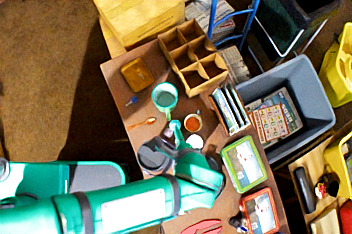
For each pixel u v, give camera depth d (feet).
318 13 2.839
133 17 3.874
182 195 1.379
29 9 7.809
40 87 7.001
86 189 5.129
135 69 3.595
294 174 3.125
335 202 2.761
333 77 3.785
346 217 2.407
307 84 3.937
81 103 6.538
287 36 3.776
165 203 1.345
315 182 3.007
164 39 3.385
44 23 7.484
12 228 1.126
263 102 4.814
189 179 1.432
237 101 2.784
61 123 6.575
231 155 2.804
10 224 1.133
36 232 1.114
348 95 3.604
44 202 1.190
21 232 1.119
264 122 4.547
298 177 3.038
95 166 5.186
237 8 5.841
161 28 4.109
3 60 7.624
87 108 6.460
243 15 5.753
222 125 3.002
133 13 3.890
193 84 3.300
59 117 6.629
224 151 2.844
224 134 3.012
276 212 2.449
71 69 6.844
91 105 6.447
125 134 6.032
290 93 4.712
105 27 4.729
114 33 4.459
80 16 7.162
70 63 6.895
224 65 2.939
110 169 5.083
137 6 3.899
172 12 3.840
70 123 6.503
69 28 7.172
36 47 7.357
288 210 4.408
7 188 3.123
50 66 7.060
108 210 1.238
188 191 1.390
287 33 3.721
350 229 2.256
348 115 4.271
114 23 3.944
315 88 3.693
